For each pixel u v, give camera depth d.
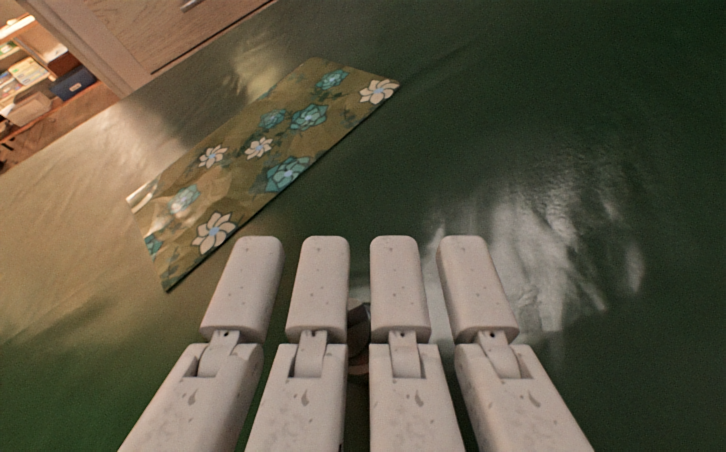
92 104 3.029
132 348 0.176
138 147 0.328
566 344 0.114
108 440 0.149
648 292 0.115
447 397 0.052
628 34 0.196
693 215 0.125
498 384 0.054
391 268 0.076
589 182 0.148
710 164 0.135
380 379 0.055
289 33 0.381
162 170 0.283
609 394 0.103
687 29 0.183
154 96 0.402
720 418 0.092
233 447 0.054
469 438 0.107
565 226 0.139
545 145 0.168
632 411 0.099
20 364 0.197
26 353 0.201
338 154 0.218
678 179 0.135
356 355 0.098
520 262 0.136
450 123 0.200
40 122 3.236
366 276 0.156
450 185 0.172
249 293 0.071
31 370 0.191
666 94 0.162
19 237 0.295
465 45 0.246
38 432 0.163
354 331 0.098
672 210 0.129
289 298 0.163
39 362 0.193
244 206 0.215
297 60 0.329
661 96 0.162
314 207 0.195
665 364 0.103
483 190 0.163
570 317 0.119
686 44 0.177
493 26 0.249
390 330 0.067
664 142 0.147
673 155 0.142
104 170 0.322
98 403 0.162
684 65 0.169
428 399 0.051
